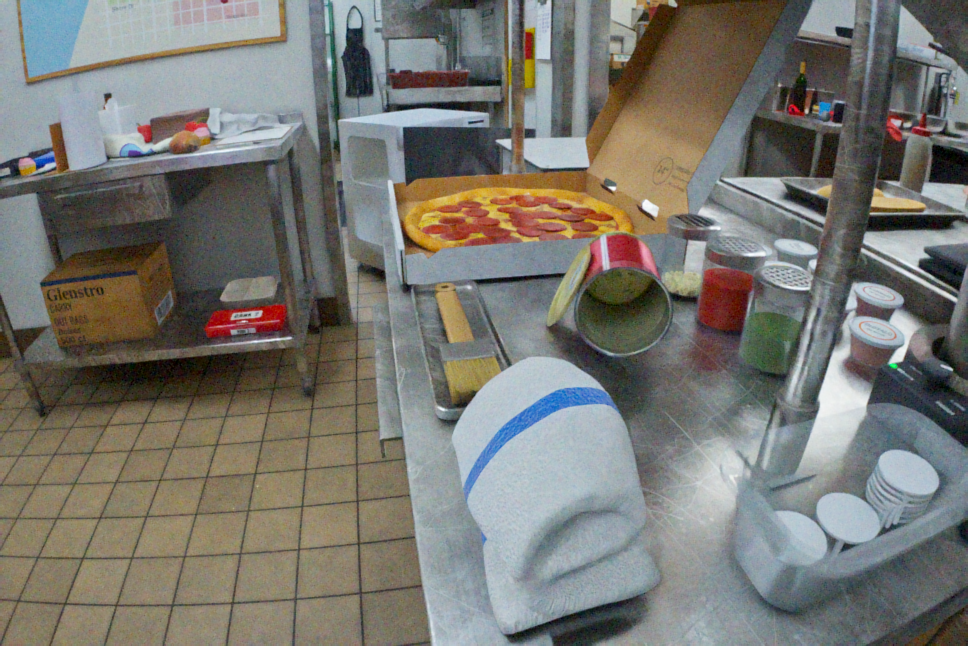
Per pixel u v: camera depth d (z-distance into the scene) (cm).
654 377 47.8
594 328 53.9
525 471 25.6
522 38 91.4
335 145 676.2
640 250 53.4
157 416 178.8
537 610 24.4
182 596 114.0
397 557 130.2
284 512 142.3
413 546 133.6
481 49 397.0
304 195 215.6
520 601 24.5
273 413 183.4
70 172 139.4
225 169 203.8
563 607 24.6
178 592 114.9
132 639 100.9
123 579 115.7
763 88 63.6
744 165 320.9
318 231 223.4
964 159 308.9
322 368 210.3
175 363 211.7
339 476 156.4
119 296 170.3
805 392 32.6
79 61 169.7
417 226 82.4
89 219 146.0
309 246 225.3
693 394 45.3
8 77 164.1
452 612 27.2
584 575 26.0
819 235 75.3
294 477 155.2
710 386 46.3
